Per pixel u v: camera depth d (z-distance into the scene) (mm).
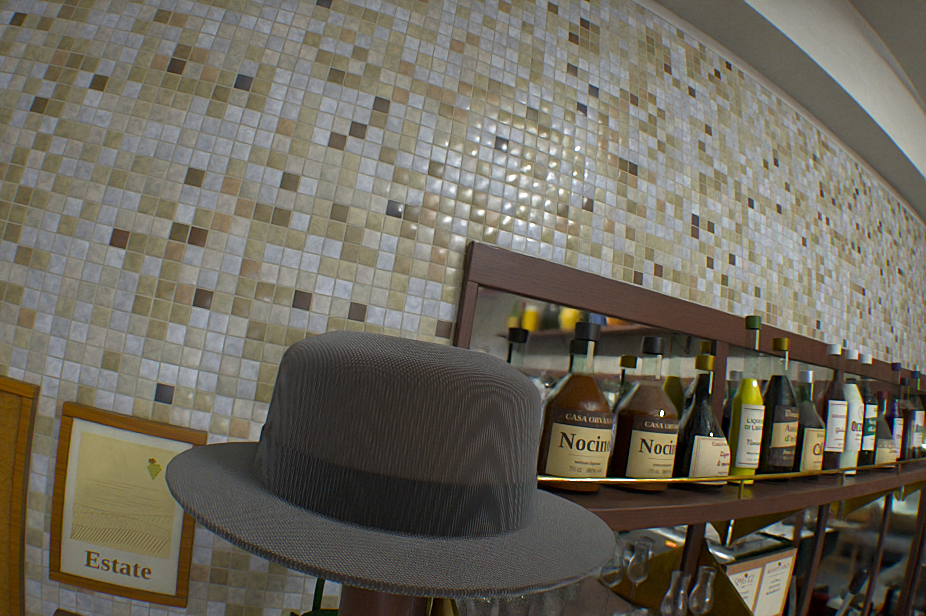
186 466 273
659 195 851
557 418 575
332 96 661
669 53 929
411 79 707
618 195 814
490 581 189
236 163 605
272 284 603
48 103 525
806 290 1004
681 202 870
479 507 244
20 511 438
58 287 509
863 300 1129
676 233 853
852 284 1109
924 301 1371
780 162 1031
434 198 693
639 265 809
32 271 499
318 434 251
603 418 565
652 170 854
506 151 745
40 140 516
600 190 800
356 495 234
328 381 259
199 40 605
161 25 589
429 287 673
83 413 484
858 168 1228
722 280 886
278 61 641
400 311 655
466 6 761
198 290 570
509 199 735
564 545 246
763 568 829
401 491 234
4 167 496
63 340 503
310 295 617
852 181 1194
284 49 645
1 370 469
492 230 718
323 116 653
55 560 443
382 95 687
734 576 793
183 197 576
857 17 1174
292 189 626
